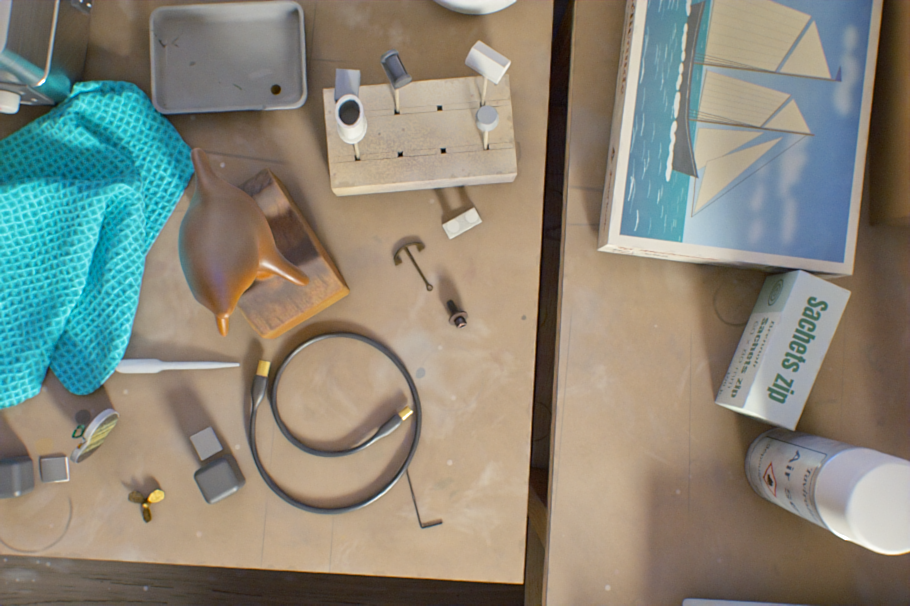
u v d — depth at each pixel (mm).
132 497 804
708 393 813
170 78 820
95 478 810
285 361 808
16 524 809
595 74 822
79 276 800
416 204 818
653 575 807
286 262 616
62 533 808
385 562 807
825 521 655
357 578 1600
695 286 816
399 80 667
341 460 811
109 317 800
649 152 760
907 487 611
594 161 820
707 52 763
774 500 763
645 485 810
